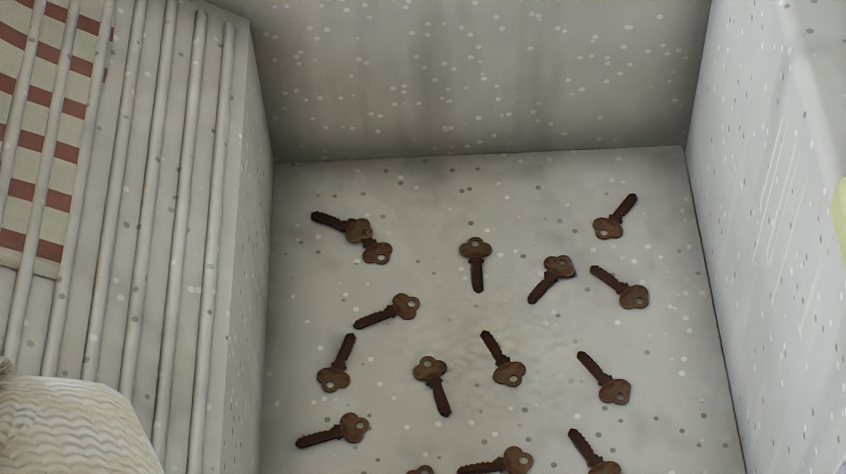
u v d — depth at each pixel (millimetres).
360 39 1056
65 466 377
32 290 800
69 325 801
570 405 1010
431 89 1101
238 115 974
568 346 1041
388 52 1068
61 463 378
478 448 991
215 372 841
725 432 991
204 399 821
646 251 1093
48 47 907
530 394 1017
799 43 809
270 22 1040
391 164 1159
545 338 1046
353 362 1039
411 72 1086
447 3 1030
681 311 1057
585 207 1123
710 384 1016
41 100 879
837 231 708
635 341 1042
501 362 1031
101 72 918
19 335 775
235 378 884
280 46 1060
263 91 1098
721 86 1001
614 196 1129
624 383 1016
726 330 1020
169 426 801
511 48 1068
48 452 381
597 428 997
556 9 1038
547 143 1156
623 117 1133
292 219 1126
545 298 1069
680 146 1160
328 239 1112
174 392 816
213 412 824
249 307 965
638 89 1108
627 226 1110
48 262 814
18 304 785
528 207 1125
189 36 990
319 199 1138
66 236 831
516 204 1128
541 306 1065
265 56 1068
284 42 1057
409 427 1003
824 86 785
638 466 977
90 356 793
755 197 911
